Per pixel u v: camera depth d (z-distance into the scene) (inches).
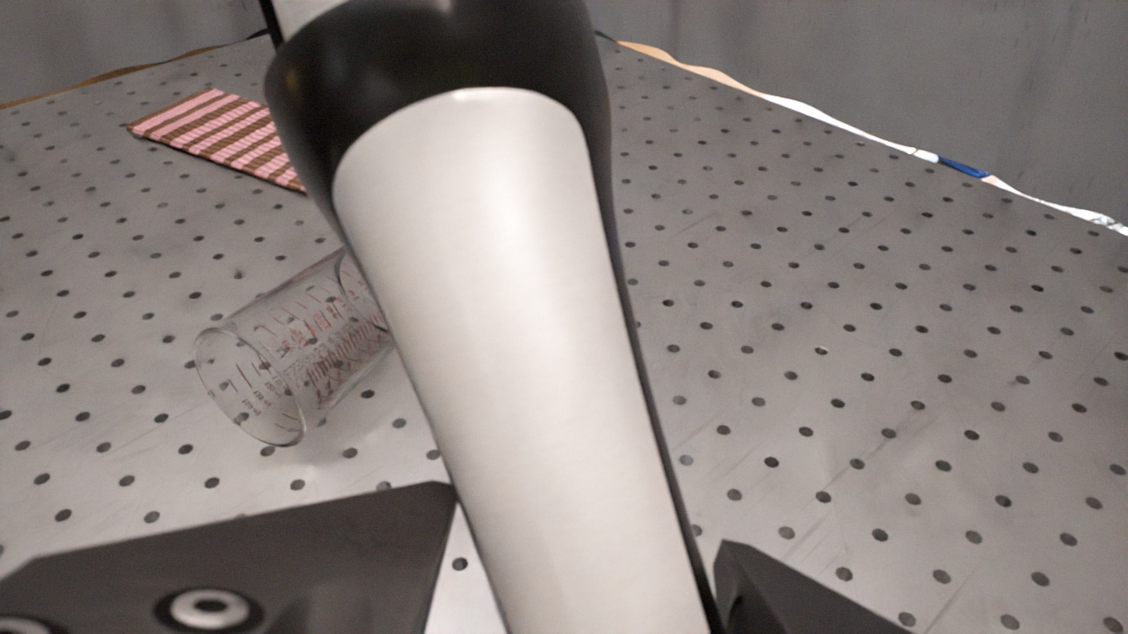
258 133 22.64
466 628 11.52
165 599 2.58
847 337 16.23
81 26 25.25
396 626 2.76
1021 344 16.03
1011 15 19.07
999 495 13.25
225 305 17.13
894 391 15.06
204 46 27.89
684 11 25.60
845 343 16.09
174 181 21.05
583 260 3.67
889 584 12.01
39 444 14.20
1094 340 16.11
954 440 14.14
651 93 24.90
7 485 13.52
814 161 21.64
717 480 13.51
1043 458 13.82
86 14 25.22
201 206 20.12
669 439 14.20
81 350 16.07
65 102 24.68
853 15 21.71
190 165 21.68
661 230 19.44
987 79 20.08
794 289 17.42
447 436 3.70
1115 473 13.82
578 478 3.51
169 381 15.39
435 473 13.66
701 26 25.62
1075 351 15.87
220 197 20.43
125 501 13.25
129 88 25.42
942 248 18.66
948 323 16.53
